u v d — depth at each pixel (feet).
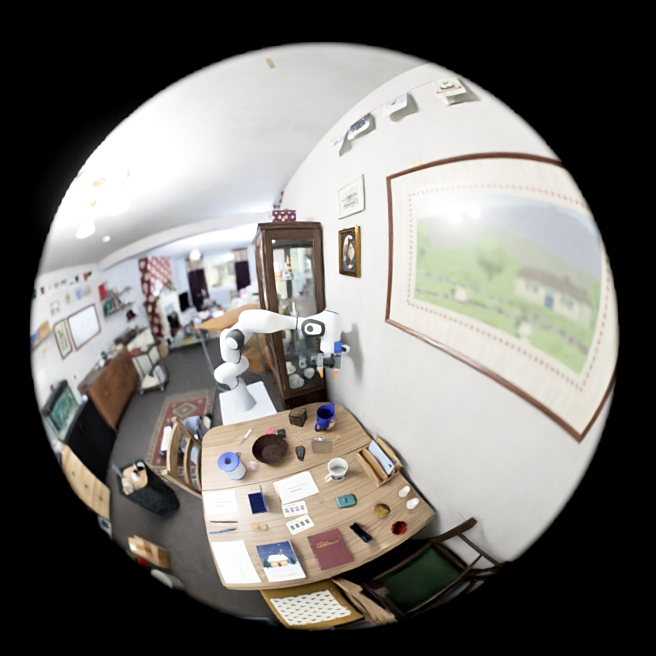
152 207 2.788
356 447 2.577
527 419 0.620
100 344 4.236
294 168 3.352
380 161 1.344
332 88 0.665
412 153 0.966
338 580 0.682
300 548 1.082
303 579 0.631
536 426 0.525
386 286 1.957
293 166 3.233
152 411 5.363
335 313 2.523
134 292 8.047
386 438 2.466
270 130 1.617
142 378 6.982
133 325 7.890
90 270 3.001
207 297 20.140
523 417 0.659
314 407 3.483
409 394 1.911
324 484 1.999
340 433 2.868
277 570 0.693
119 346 5.473
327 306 3.608
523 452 0.573
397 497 1.676
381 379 2.396
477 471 0.977
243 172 3.061
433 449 1.574
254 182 3.830
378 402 2.550
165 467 3.267
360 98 0.849
